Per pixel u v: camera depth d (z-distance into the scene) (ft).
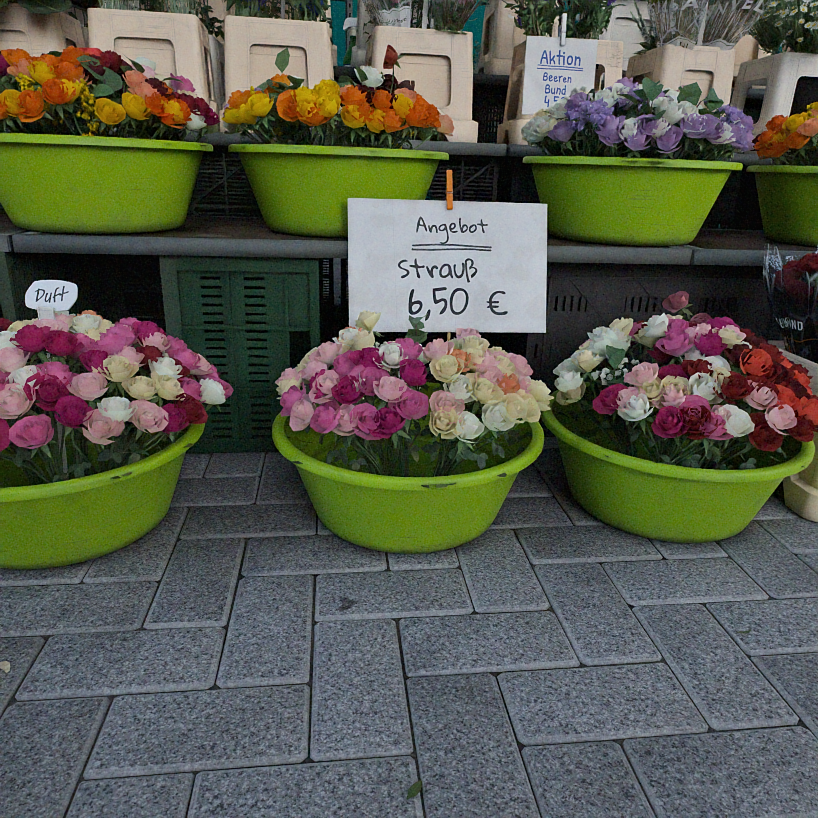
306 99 3.711
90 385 2.807
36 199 3.772
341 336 3.424
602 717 2.397
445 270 4.071
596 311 4.621
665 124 3.855
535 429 3.570
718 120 3.923
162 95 3.749
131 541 3.312
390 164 3.984
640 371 3.241
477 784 2.115
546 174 4.450
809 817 2.054
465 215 4.063
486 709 2.410
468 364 3.111
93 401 2.897
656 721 2.388
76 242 3.824
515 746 2.266
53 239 3.803
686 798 2.095
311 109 3.690
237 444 4.431
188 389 3.161
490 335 5.781
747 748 2.288
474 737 2.289
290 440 3.589
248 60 5.272
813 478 3.834
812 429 3.125
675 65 5.718
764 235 5.617
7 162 3.664
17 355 2.814
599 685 2.546
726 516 3.394
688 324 3.560
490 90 7.454
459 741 2.271
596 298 4.591
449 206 4.025
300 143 4.394
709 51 5.719
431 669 2.595
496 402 3.022
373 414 2.956
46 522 2.923
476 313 4.113
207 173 7.145
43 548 3.013
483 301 4.113
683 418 3.094
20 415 2.790
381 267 4.020
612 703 2.462
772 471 3.170
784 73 5.870
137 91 3.646
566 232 4.534
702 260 4.321
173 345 3.516
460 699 2.451
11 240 3.818
